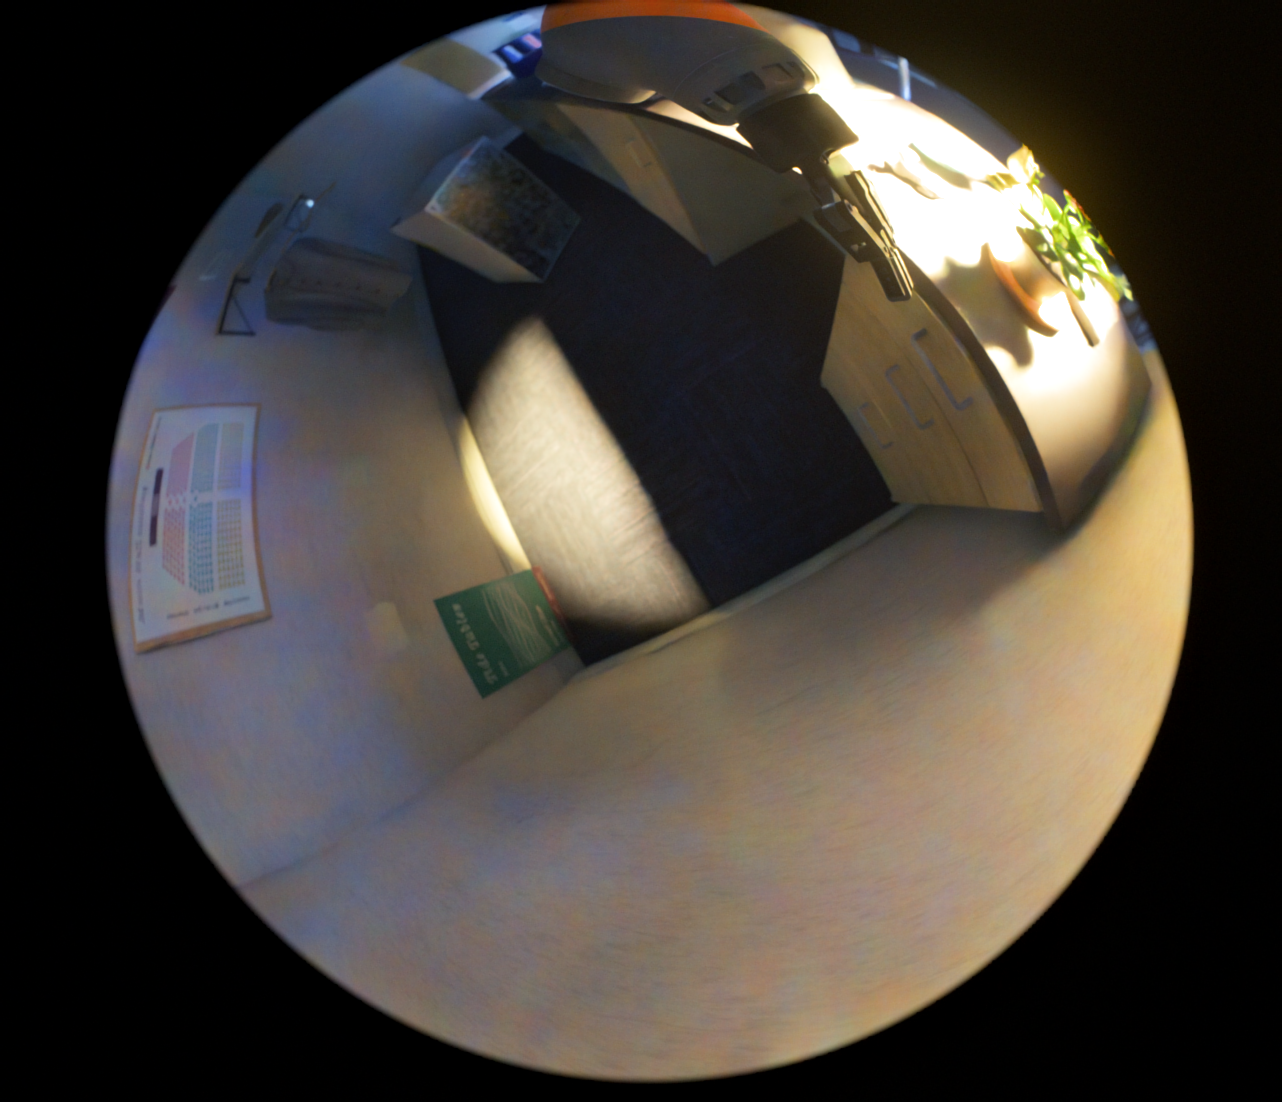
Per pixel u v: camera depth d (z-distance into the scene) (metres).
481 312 1.654
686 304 1.210
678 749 0.459
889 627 0.425
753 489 1.215
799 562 1.179
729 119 0.089
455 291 1.753
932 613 0.367
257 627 0.481
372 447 1.135
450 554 1.298
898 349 0.424
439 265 1.838
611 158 0.736
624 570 1.454
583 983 0.083
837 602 0.663
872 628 0.460
